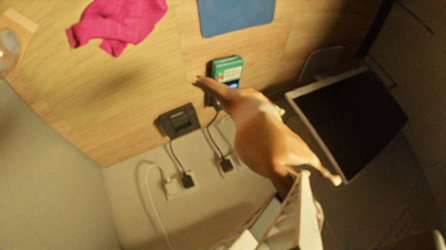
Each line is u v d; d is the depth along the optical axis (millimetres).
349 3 421
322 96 561
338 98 560
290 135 148
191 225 547
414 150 653
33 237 174
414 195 543
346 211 553
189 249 508
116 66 334
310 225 71
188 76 459
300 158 144
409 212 507
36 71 226
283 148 140
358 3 429
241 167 637
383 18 534
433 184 524
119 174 623
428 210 486
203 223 551
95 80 331
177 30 334
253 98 199
